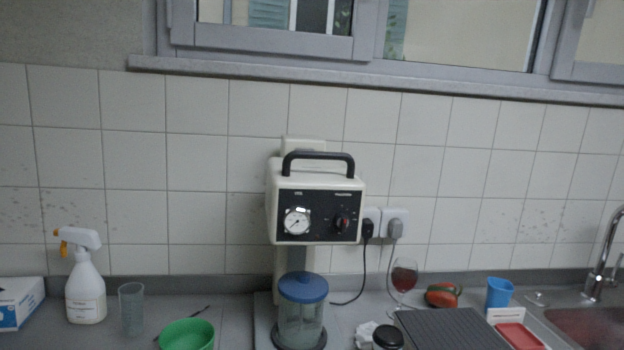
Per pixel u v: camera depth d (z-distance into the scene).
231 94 0.879
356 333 0.840
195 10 0.938
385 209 0.989
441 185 1.033
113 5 0.797
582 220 1.147
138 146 0.874
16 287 0.846
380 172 0.992
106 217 0.903
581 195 1.122
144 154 0.881
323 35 0.984
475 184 1.050
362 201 0.645
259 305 0.908
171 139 0.882
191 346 0.773
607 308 1.074
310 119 0.925
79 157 0.858
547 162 1.072
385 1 1.009
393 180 1.004
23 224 0.875
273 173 0.665
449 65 1.115
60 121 0.832
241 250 0.983
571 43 1.107
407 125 0.971
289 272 0.812
